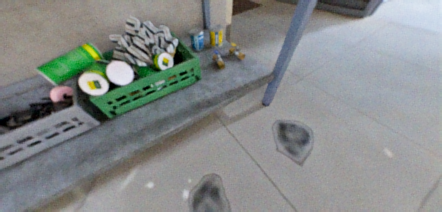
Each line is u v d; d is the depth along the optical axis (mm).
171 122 489
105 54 584
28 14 533
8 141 378
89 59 499
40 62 637
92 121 467
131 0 658
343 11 1310
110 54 593
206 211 498
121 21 690
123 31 721
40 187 390
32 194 381
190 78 561
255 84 572
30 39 576
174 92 576
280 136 646
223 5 904
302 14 410
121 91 454
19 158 423
